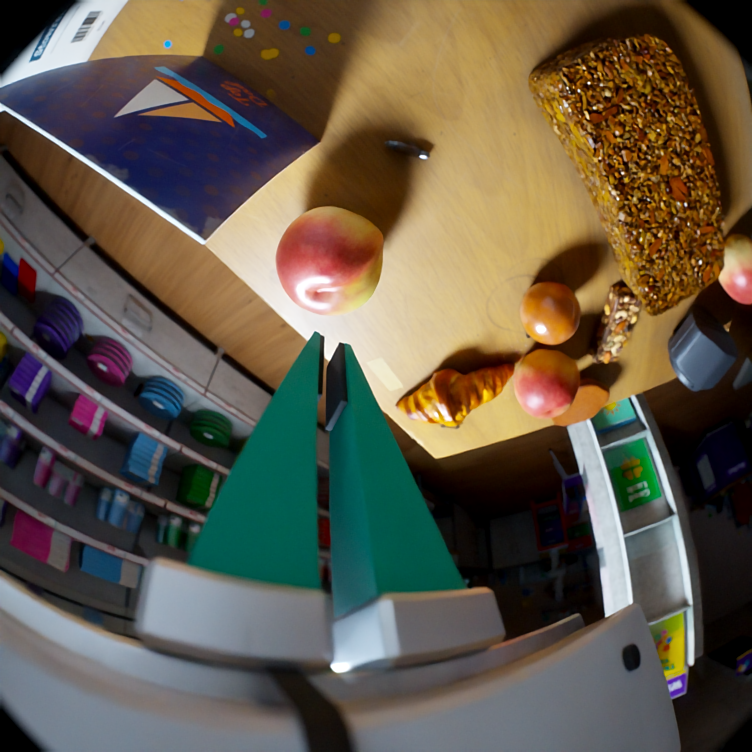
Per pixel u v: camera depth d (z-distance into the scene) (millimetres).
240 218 214
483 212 213
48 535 567
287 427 61
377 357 354
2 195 349
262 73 118
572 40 79
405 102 145
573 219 205
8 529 486
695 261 153
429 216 220
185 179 63
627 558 486
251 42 95
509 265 252
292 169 185
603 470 658
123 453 1194
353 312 301
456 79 128
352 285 198
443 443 522
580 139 118
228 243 232
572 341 323
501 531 4411
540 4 60
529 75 112
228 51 97
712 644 1178
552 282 238
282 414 64
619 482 617
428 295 284
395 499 60
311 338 97
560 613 3446
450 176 191
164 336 1237
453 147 171
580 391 356
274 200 205
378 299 289
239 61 106
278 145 117
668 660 283
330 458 82
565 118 113
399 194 205
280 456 55
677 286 179
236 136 91
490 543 4398
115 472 1120
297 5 76
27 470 677
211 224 67
